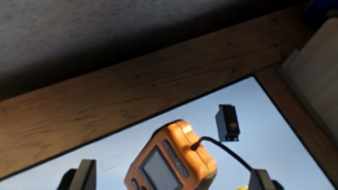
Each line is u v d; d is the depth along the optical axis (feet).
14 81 1.604
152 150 1.088
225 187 1.413
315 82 1.593
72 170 0.546
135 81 1.579
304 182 1.500
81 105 1.463
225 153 1.491
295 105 1.701
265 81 1.739
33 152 1.323
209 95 1.626
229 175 1.444
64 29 1.479
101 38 1.666
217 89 1.651
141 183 1.189
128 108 1.502
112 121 1.455
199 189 0.990
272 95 1.703
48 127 1.384
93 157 1.362
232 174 1.449
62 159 1.333
